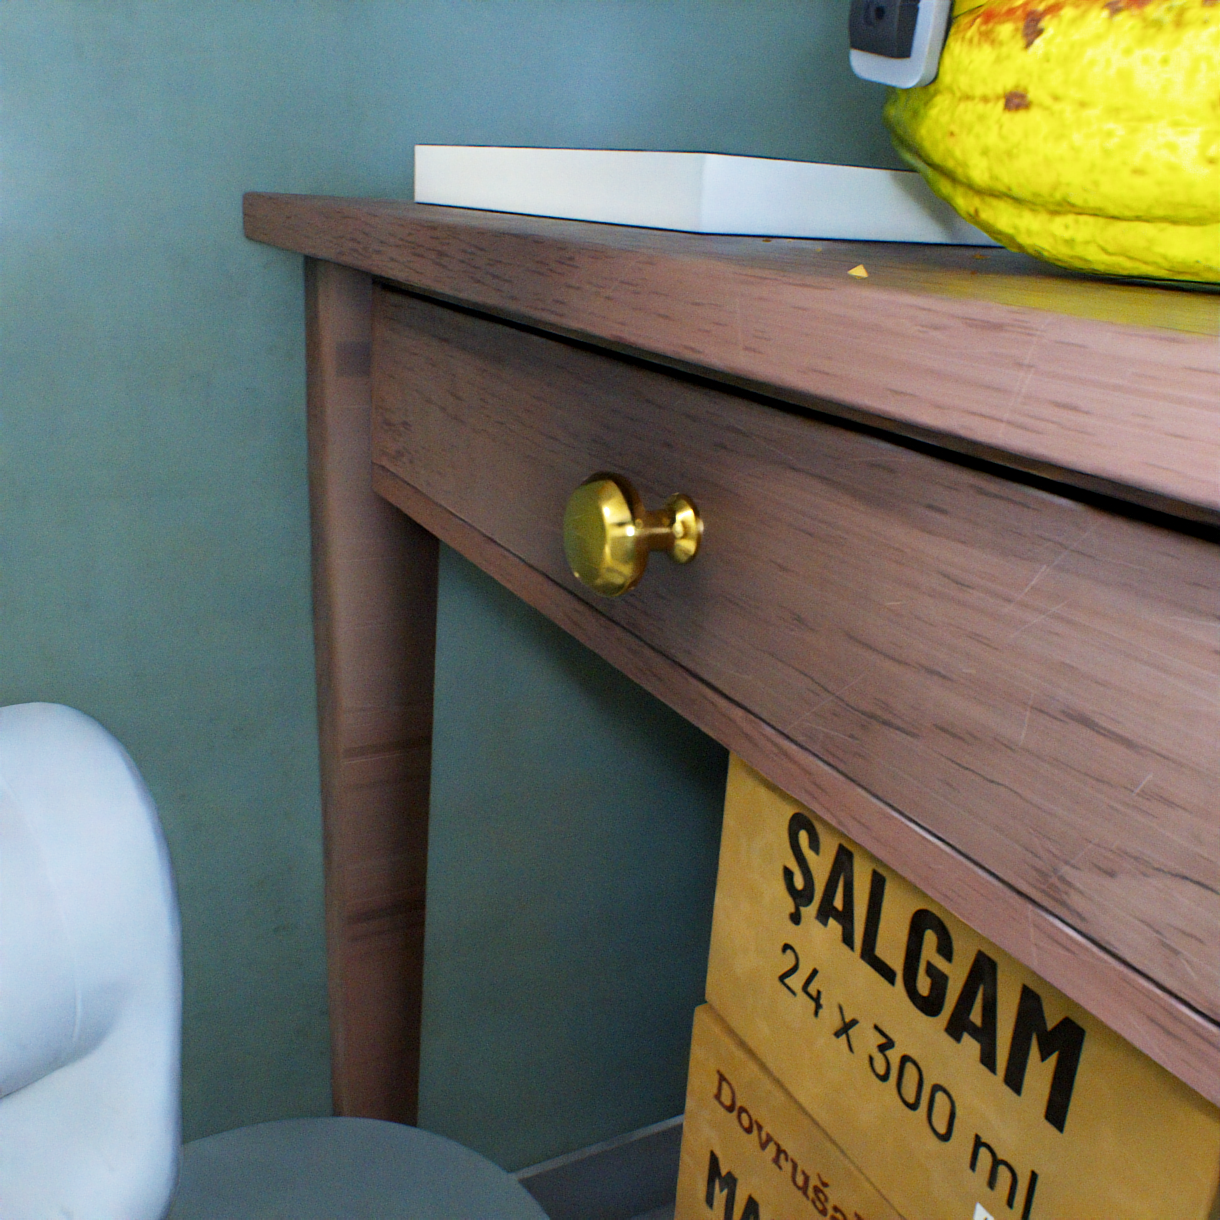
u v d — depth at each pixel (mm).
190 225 609
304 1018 787
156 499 642
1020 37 252
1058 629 233
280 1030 782
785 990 745
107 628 652
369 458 593
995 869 254
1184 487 163
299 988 779
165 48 579
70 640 644
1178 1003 221
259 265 630
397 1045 720
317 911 767
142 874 296
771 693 318
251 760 714
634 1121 962
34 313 589
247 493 664
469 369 470
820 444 290
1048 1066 559
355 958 685
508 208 498
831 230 435
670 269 267
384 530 609
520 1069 889
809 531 297
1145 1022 228
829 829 689
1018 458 240
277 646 700
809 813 704
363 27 618
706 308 257
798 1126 741
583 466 396
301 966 774
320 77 615
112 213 591
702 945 937
